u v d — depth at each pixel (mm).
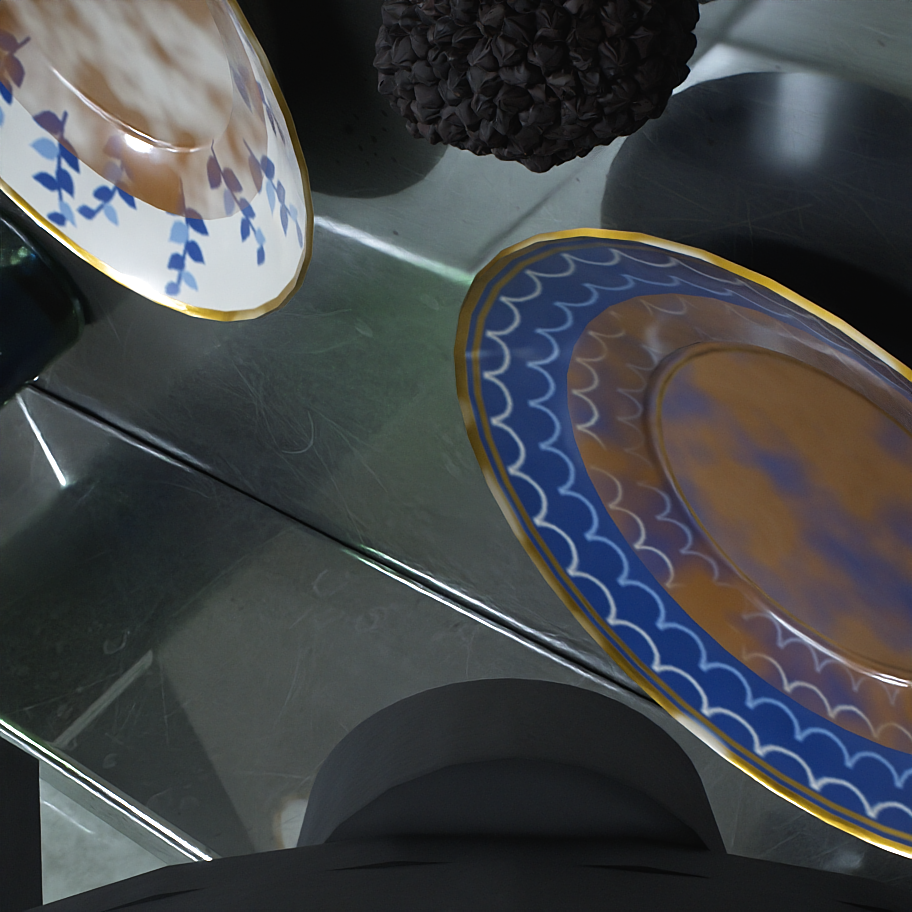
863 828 464
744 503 441
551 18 339
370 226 482
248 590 600
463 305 431
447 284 477
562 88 343
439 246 469
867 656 447
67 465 653
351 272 502
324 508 598
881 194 364
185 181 504
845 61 349
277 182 465
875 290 381
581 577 480
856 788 462
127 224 525
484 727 51
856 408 395
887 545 417
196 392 604
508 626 568
